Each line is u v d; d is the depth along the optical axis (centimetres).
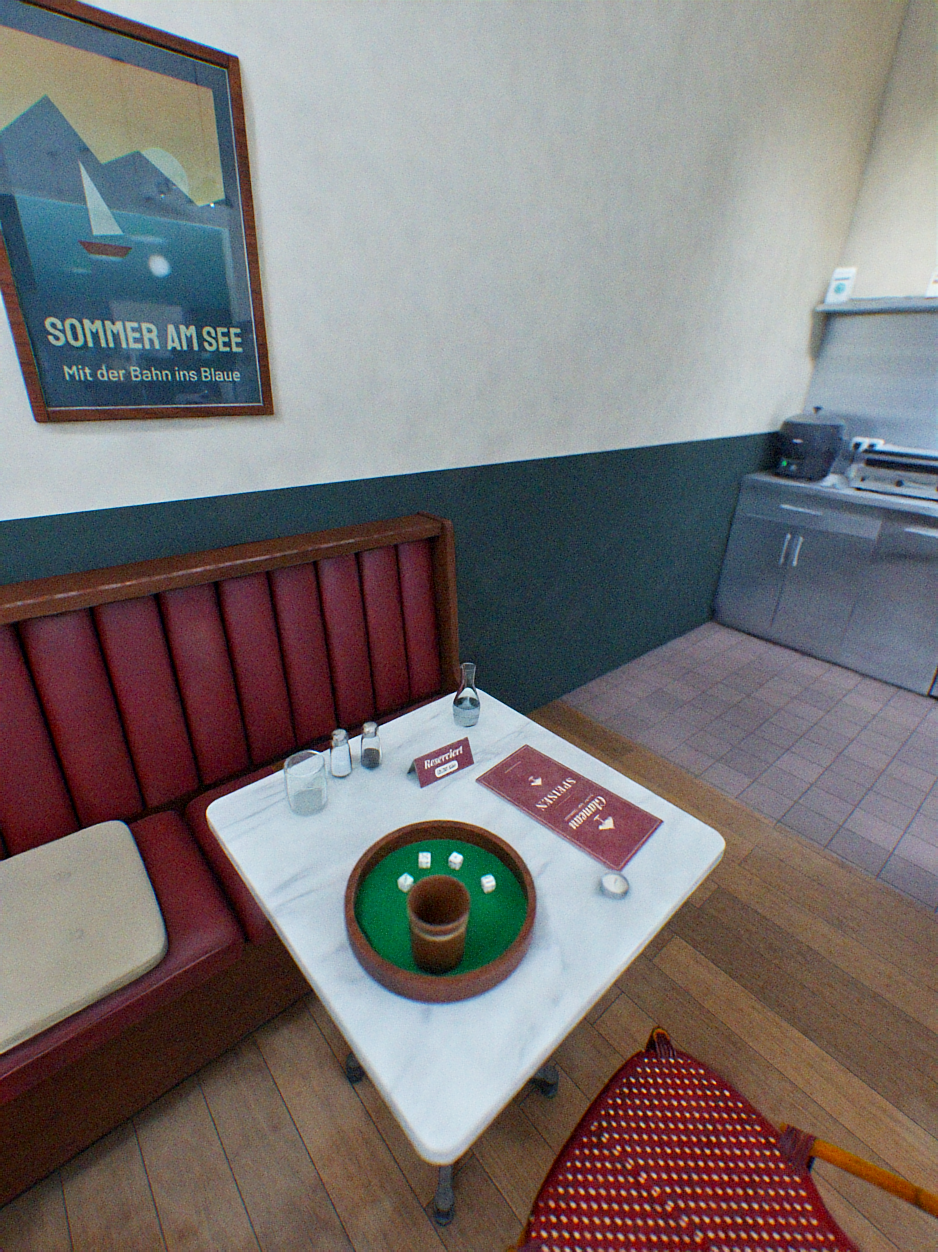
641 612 291.4
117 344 112.2
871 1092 124.3
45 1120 97.1
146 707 128.1
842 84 250.5
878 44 258.7
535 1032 64.5
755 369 284.6
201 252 116.2
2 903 103.1
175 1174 108.4
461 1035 64.0
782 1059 129.7
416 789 100.2
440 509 181.7
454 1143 55.2
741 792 211.2
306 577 147.4
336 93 123.7
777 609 317.3
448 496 182.1
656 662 301.7
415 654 176.5
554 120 161.5
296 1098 120.0
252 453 137.5
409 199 141.9
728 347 261.3
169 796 135.7
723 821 197.3
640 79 176.6
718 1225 71.2
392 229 141.6
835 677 293.0
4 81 91.3
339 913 77.5
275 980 122.9
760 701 269.5
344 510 159.2
